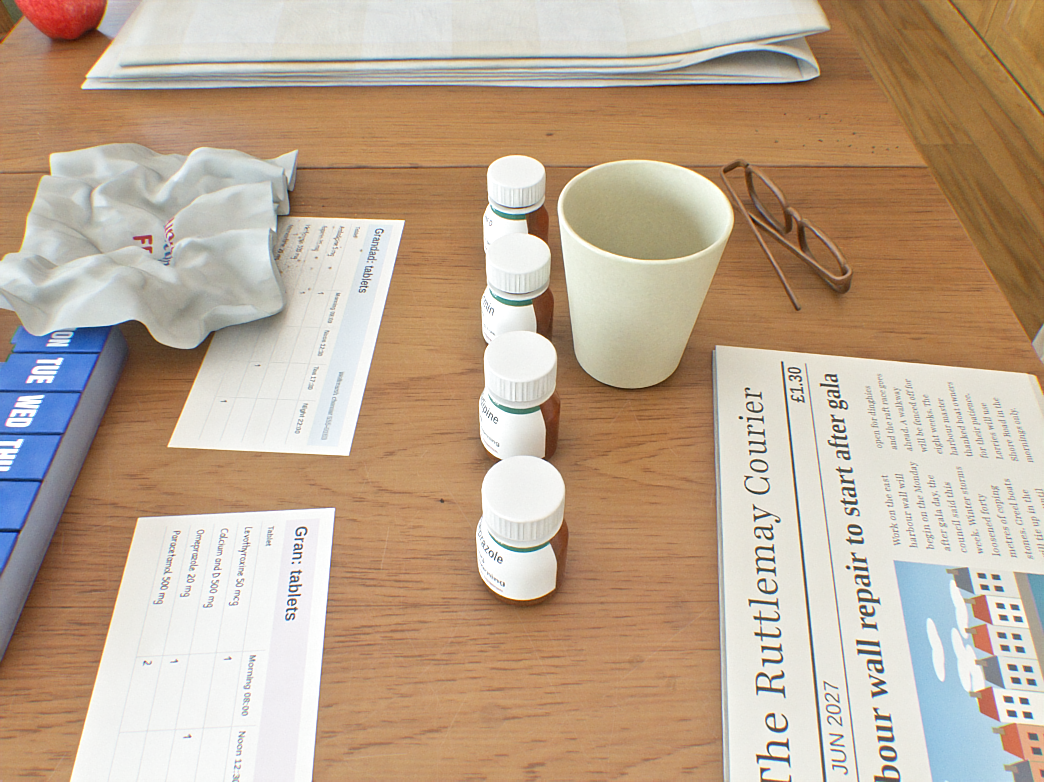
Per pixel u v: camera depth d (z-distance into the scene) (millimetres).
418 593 416
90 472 463
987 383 501
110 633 400
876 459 462
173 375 512
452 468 467
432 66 736
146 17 776
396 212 621
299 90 738
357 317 546
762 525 434
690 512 449
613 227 502
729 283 571
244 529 440
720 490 454
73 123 702
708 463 470
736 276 576
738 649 389
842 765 354
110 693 381
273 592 416
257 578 421
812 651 388
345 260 584
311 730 371
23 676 385
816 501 444
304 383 508
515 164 543
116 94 734
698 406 498
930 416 483
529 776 359
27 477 424
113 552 430
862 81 757
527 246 487
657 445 479
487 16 786
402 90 739
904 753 357
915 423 480
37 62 774
